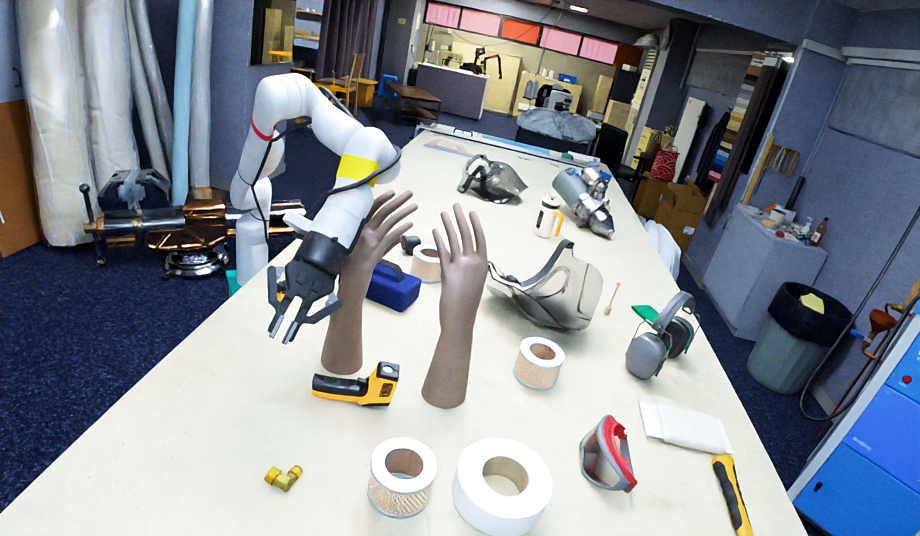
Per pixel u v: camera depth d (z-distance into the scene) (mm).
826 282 2787
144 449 678
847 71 2930
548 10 8993
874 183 2524
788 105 3101
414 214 1763
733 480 817
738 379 2665
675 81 6191
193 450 701
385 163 778
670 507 781
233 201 1242
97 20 2448
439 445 824
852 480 1570
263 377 881
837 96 3005
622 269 1692
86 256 2453
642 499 789
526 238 1771
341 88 5937
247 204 1245
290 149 4911
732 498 782
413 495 659
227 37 3157
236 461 704
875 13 2608
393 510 680
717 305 3482
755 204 3426
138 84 2964
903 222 2252
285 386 873
